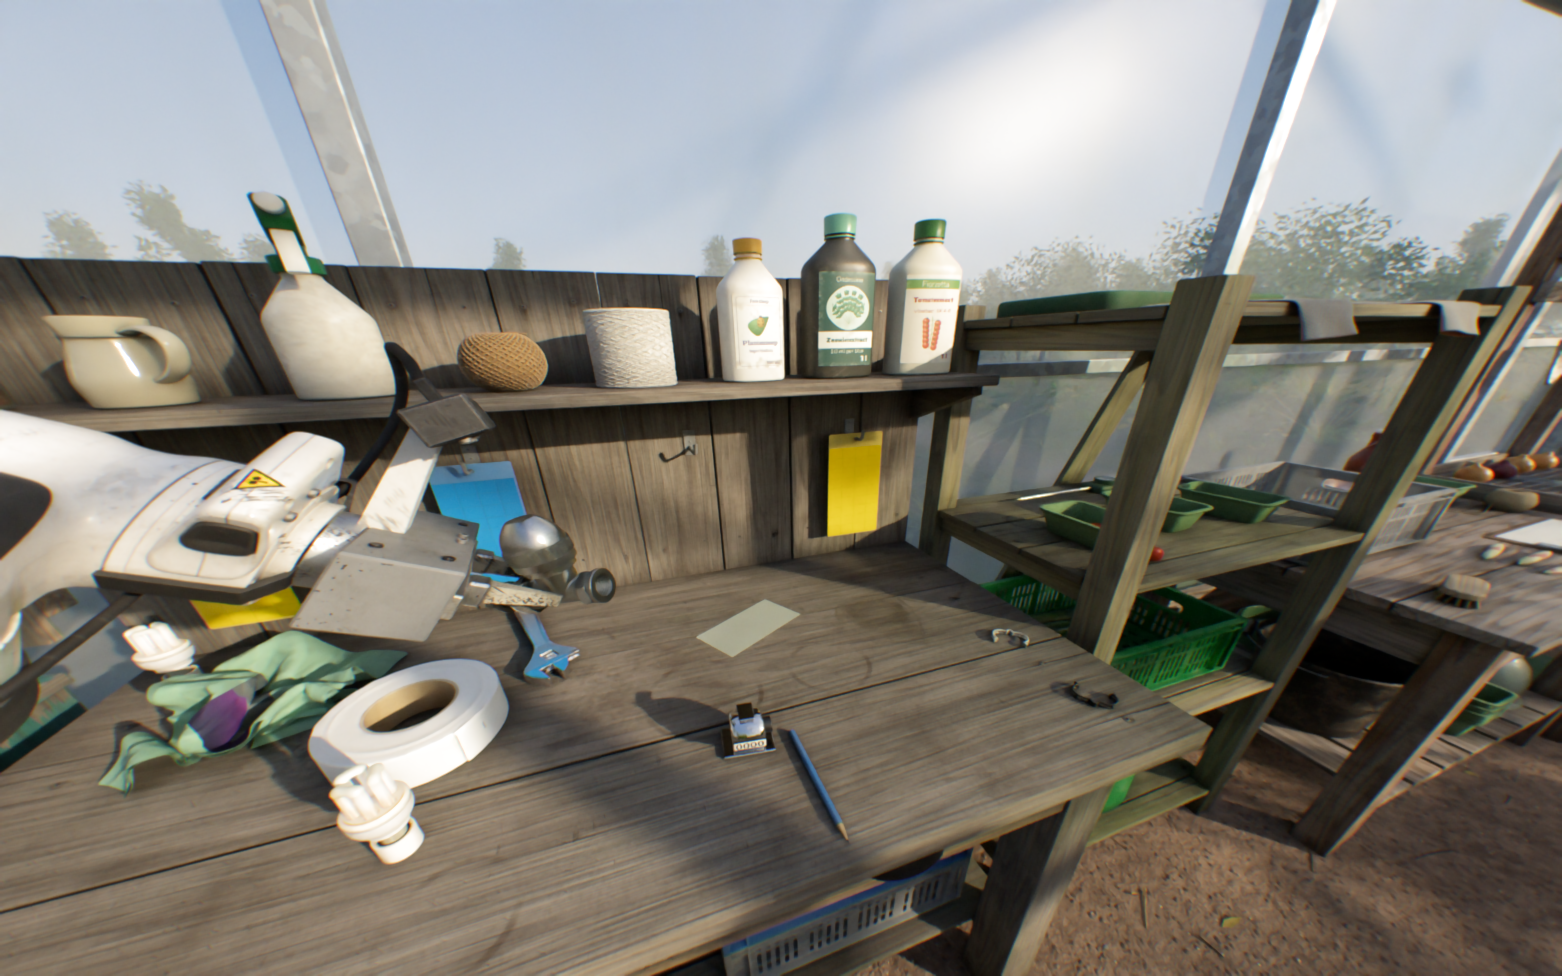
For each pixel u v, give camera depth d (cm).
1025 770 45.8
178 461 22.9
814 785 44.6
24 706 21.5
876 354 80.0
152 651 56.1
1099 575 63.6
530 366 53.0
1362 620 92.3
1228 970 85.8
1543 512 125.9
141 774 47.1
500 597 28.5
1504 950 87.9
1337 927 91.8
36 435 20.4
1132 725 50.9
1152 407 53.6
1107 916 94.2
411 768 44.2
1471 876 100.0
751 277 57.4
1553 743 131.8
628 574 82.4
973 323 76.5
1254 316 49.4
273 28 52.1
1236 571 110.2
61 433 21.1
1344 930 91.3
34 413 41.9
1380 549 103.1
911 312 65.7
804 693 56.4
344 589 22.2
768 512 86.2
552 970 31.7
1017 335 70.1
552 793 44.3
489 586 27.6
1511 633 75.6
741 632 68.4
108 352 42.4
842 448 82.3
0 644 18.4
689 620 71.9
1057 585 71.7
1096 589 64.4
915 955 88.8
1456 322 58.1
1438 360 69.1
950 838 41.3
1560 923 91.8
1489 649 78.3
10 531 17.3
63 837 41.1
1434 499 101.8
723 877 37.0
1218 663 97.2
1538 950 87.8
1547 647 73.9
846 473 84.7
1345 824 99.5
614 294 64.0
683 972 74.4
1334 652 123.3
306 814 42.7
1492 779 121.5
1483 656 79.0
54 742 51.3
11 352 48.9
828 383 60.3
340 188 58.8
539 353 54.5
